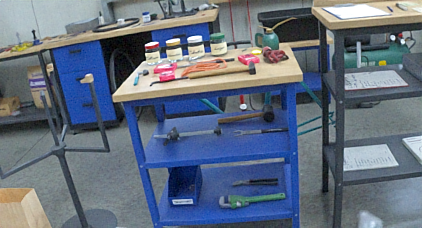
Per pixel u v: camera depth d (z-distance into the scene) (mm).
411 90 1461
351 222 1808
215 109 2081
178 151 1680
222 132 1793
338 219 1729
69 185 1925
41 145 3294
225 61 1667
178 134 1773
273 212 1687
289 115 1478
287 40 3074
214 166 2542
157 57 1810
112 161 2815
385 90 1502
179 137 1812
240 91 1461
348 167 1728
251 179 1938
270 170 2019
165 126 1957
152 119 3475
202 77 1509
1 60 3230
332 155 1864
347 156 1818
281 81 1396
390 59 3113
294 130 1501
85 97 3233
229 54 1789
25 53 3183
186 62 1771
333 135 2677
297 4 3517
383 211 1833
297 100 3381
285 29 3024
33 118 3438
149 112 3652
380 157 1755
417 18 1309
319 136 2698
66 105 3281
